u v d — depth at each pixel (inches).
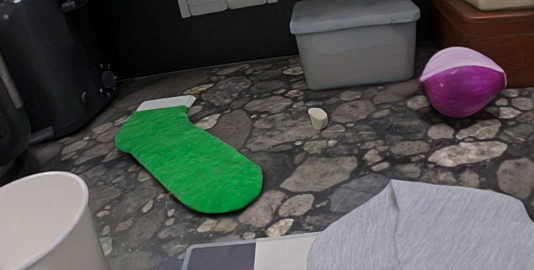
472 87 12.83
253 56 24.69
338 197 12.08
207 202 12.43
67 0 19.70
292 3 22.59
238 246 11.04
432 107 15.62
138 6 24.17
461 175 11.69
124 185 15.06
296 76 21.17
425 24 21.79
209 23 24.04
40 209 11.59
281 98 19.10
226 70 24.20
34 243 11.76
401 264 9.15
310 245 10.54
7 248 11.16
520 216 9.38
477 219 9.57
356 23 16.68
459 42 16.29
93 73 21.51
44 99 19.00
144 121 18.65
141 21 24.66
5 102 13.31
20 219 11.41
